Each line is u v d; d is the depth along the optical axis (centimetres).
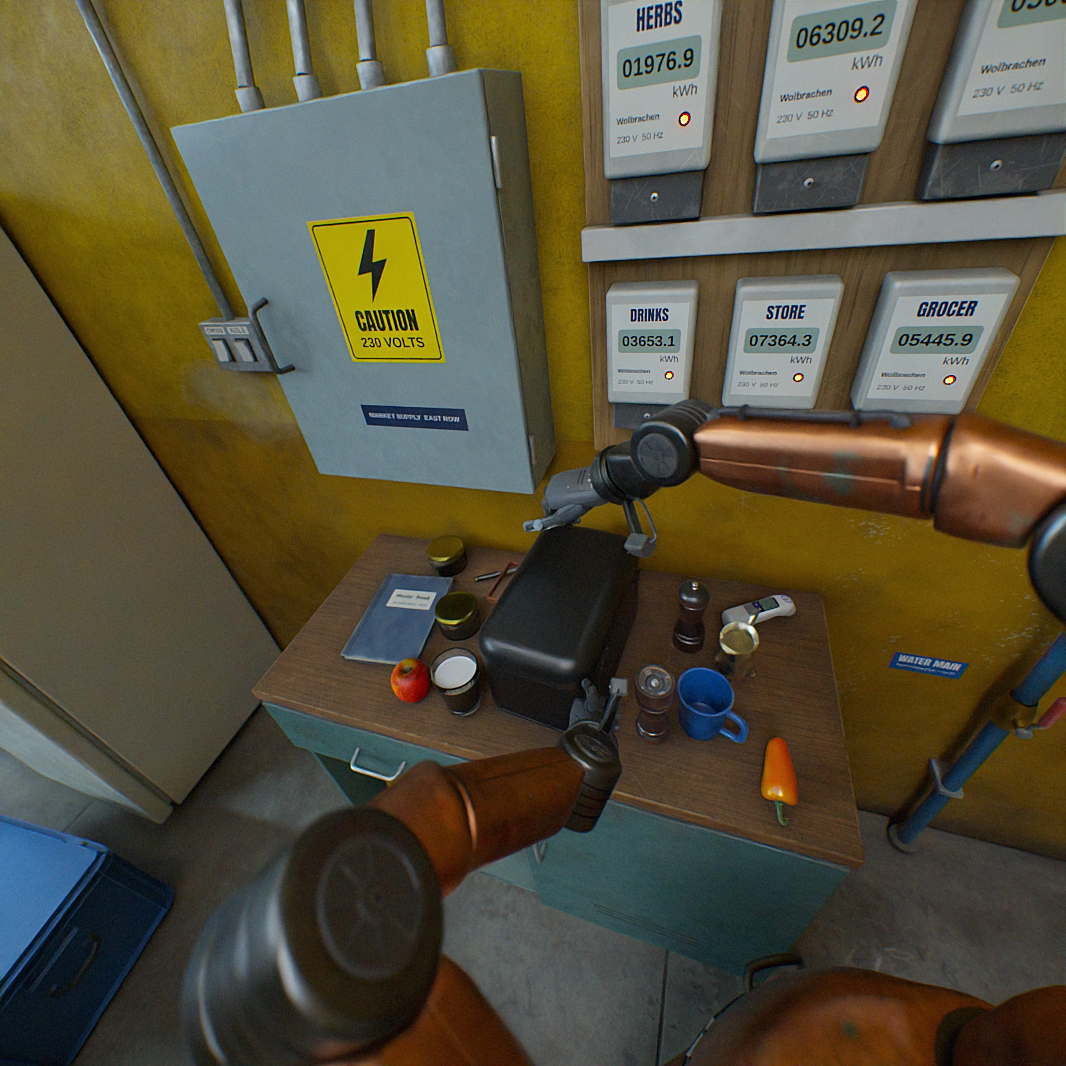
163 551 145.2
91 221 99.2
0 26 81.3
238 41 67.2
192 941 133.2
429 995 23.9
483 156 58.4
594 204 69.0
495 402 78.4
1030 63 46.4
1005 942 114.8
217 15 70.8
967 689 102.0
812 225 60.3
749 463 41.0
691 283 68.8
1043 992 39.1
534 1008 115.4
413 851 27.4
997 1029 38.5
